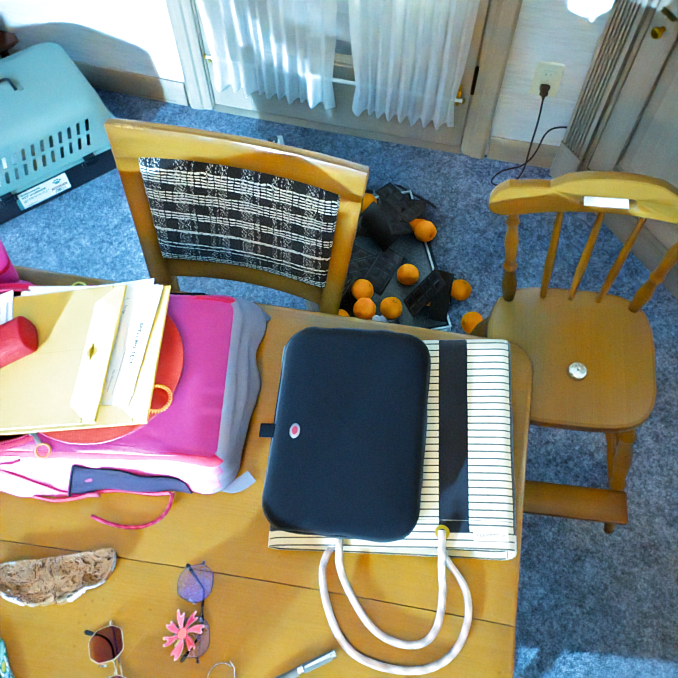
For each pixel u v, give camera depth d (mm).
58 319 1358
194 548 1327
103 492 1351
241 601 1293
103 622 1281
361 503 1250
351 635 1273
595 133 2311
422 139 2597
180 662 1257
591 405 1678
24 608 1290
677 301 2377
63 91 2323
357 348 1334
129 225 2475
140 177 1622
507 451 1313
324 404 1305
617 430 1665
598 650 1980
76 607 1290
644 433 2208
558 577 2048
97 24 2470
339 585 1304
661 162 2157
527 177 2560
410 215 2326
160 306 1321
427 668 1245
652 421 2223
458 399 1348
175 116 2650
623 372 1709
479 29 2196
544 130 2458
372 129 2604
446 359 1371
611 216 2440
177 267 1794
